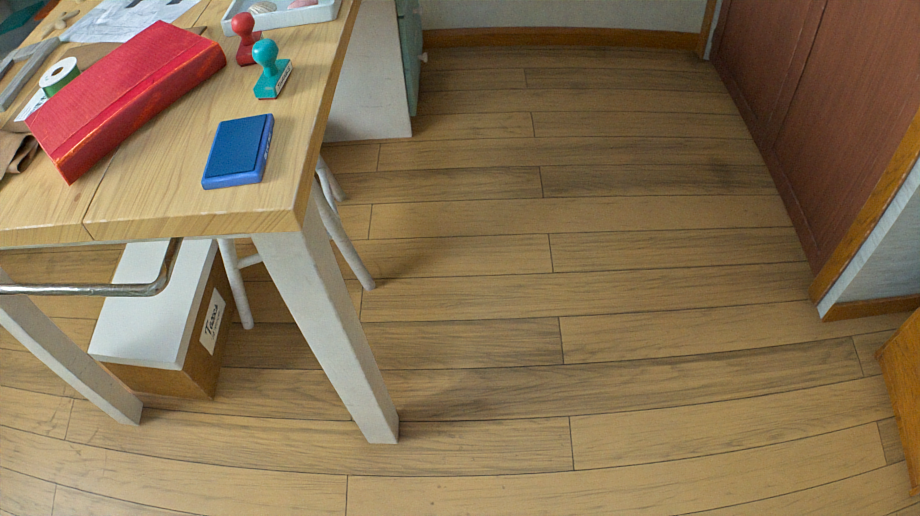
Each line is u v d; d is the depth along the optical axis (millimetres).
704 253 1359
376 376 915
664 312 1260
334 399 1155
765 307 1253
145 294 497
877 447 997
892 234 950
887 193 920
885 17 869
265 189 481
